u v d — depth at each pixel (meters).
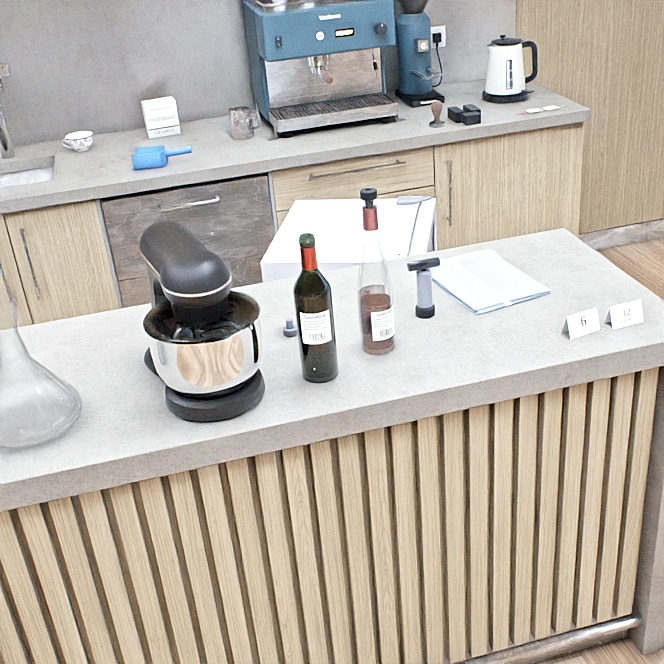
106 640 1.808
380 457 1.781
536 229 3.479
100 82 3.424
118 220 3.031
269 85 3.303
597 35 3.882
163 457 1.607
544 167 3.365
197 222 3.108
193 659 1.894
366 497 1.851
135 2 3.329
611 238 4.379
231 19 3.446
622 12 3.864
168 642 1.866
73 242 3.023
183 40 3.434
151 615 1.810
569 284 2.047
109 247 3.087
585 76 3.954
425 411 1.715
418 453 1.806
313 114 3.239
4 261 2.990
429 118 3.344
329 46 3.149
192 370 1.593
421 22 3.436
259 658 1.945
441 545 1.969
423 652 2.110
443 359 1.796
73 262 3.054
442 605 2.055
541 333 1.858
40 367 1.895
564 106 3.343
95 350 1.942
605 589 2.141
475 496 1.896
